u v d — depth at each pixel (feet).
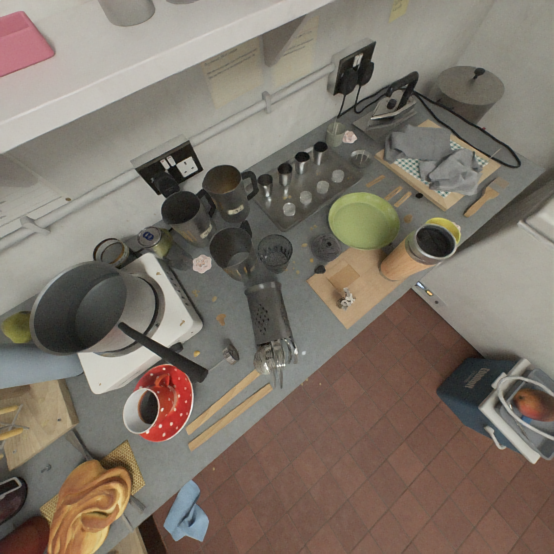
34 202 1.358
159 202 1.940
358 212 2.003
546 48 2.642
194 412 1.496
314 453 3.751
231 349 1.586
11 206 1.302
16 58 0.734
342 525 3.408
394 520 3.405
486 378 3.396
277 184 2.167
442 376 4.103
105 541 1.277
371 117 2.253
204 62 1.349
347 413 3.942
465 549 3.260
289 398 4.064
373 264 1.820
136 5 0.803
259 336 1.393
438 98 2.822
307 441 3.814
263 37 1.384
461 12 2.511
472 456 3.651
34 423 1.458
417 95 2.424
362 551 3.295
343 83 1.990
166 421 1.442
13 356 1.145
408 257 1.347
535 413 2.690
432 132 2.260
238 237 1.650
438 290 3.970
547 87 2.807
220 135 1.808
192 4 0.884
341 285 1.752
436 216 1.978
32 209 1.379
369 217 1.977
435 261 1.246
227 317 1.722
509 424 2.854
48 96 0.698
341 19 1.690
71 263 1.859
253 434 3.882
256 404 1.498
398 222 1.855
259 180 2.032
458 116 2.414
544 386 2.938
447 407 3.914
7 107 0.686
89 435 1.471
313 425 3.895
